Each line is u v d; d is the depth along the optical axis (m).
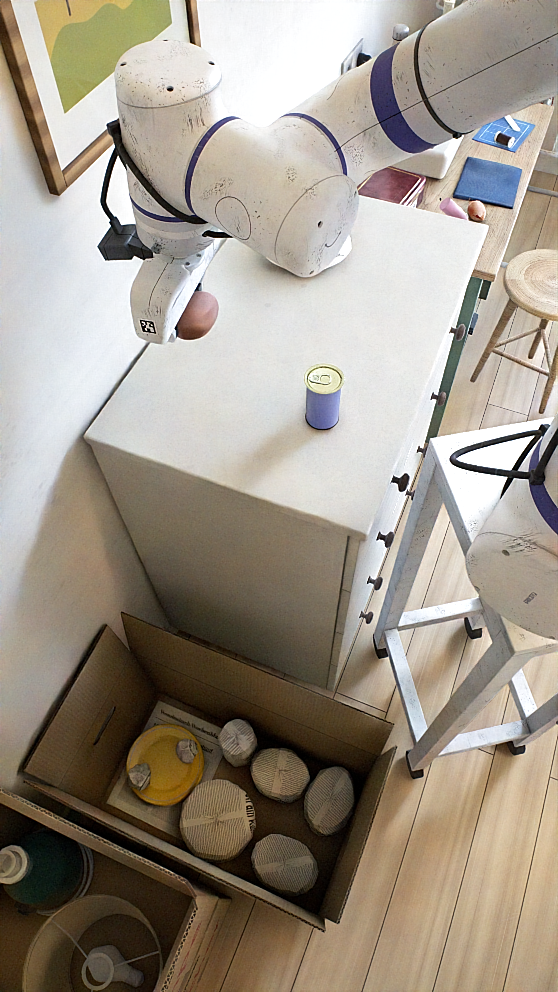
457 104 0.546
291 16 1.277
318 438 1.028
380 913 1.470
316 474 0.991
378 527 1.248
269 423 1.046
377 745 1.313
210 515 1.105
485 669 0.953
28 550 1.029
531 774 1.627
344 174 0.629
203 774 1.637
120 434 1.040
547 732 1.682
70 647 1.276
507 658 0.864
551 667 1.775
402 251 1.273
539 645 0.839
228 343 1.145
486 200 1.691
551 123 2.883
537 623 0.694
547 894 1.481
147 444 1.028
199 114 0.585
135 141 0.609
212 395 1.080
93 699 1.375
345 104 0.617
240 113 1.216
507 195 1.704
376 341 1.141
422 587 1.913
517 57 0.488
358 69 0.614
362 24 1.683
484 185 1.731
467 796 1.603
